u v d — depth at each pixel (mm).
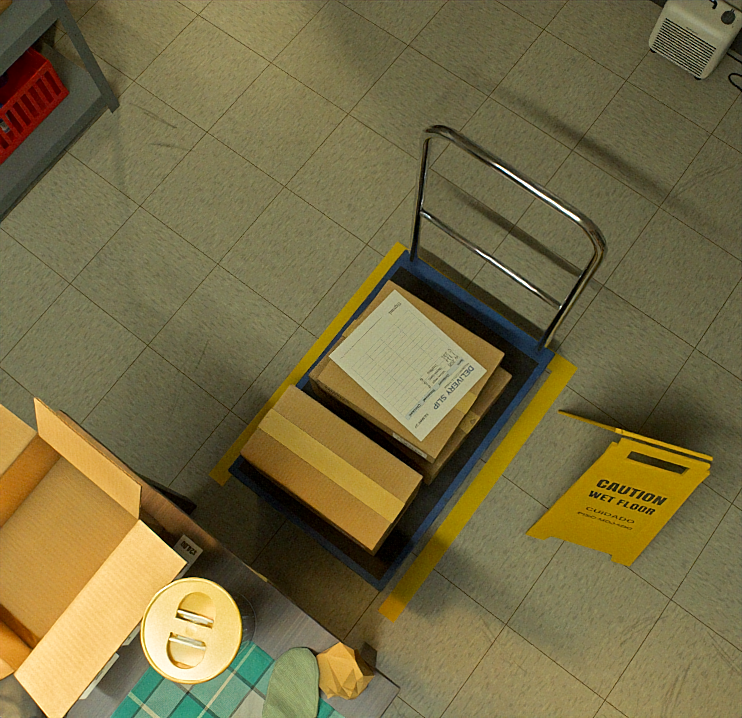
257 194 2443
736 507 2160
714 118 2484
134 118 2524
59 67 2466
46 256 2402
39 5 2052
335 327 2322
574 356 2285
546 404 2249
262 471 1769
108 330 2334
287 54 2576
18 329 2341
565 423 2234
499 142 2474
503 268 1842
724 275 2342
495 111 2504
